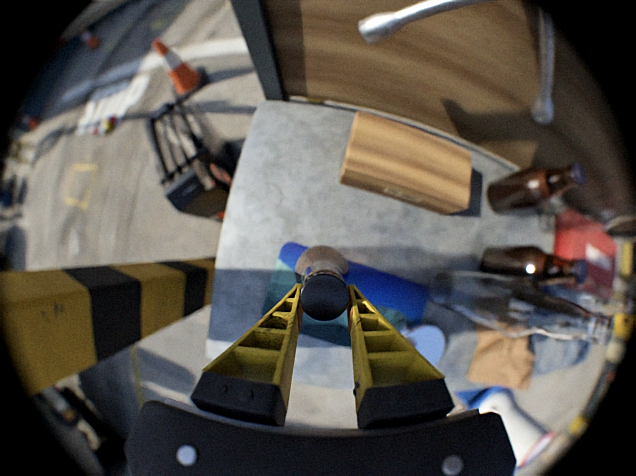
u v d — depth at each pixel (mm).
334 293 104
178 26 1219
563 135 170
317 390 1113
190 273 427
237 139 1159
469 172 259
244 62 1178
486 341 311
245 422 53
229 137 1161
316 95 327
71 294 139
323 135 340
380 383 80
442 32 137
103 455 685
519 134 236
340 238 335
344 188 337
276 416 54
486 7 80
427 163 260
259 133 342
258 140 342
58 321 113
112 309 205
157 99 1187
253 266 336
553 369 313
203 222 1150
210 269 527
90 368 1143
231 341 334
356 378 79
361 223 335
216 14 1211
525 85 143
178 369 1130
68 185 1194
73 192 1189
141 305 269
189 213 756
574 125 137
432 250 332
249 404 53
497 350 279
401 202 335
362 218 335
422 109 292
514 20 74
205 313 1137
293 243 333
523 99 167
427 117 308
